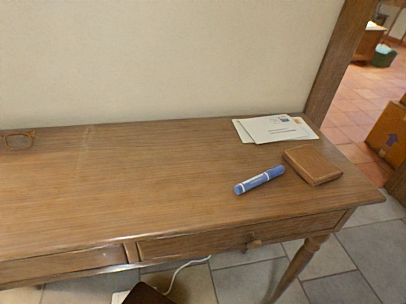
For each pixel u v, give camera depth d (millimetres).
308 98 740
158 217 440
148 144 597
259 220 456
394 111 1845
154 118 683
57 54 528
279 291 900
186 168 541
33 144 569
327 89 723
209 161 564
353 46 648
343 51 651
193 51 586
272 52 629
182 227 428
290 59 652
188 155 575
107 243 402
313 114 775
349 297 1138
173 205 463
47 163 524
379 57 3609
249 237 524
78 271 484
